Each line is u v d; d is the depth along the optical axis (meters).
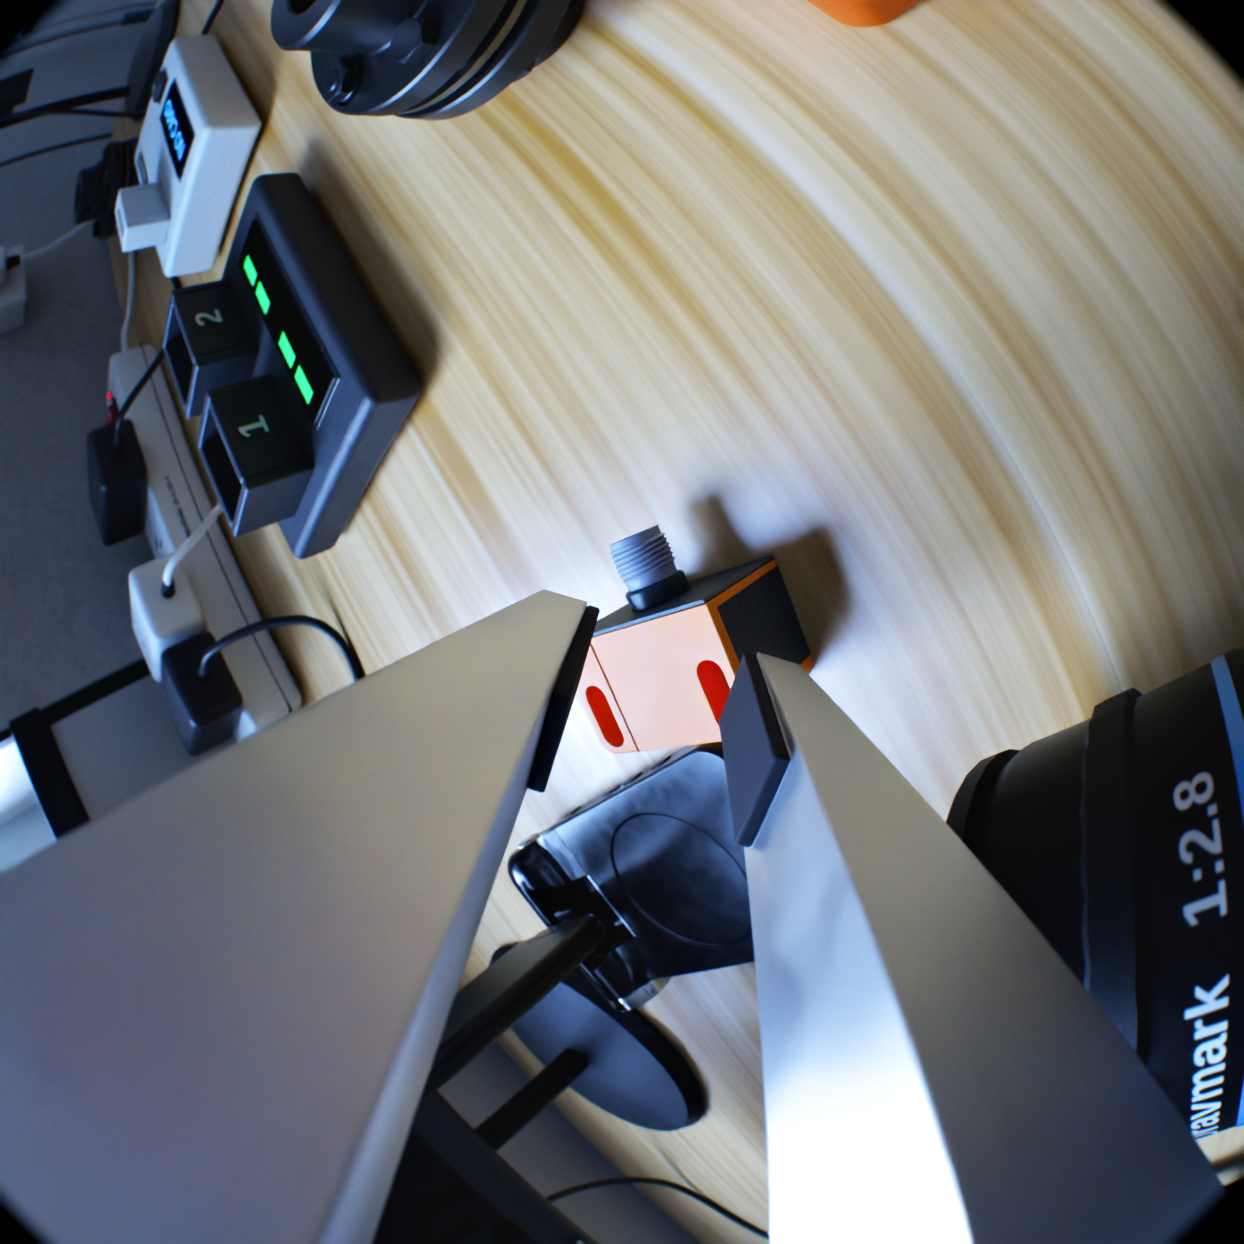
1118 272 0.069
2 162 0.327
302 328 0.168
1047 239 0.074
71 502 0.342
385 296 0.176
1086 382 0.080
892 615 0.119
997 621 0.106
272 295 0.174
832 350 0.107
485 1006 0.141
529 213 0.134
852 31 0.075
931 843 0.054
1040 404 0.087
